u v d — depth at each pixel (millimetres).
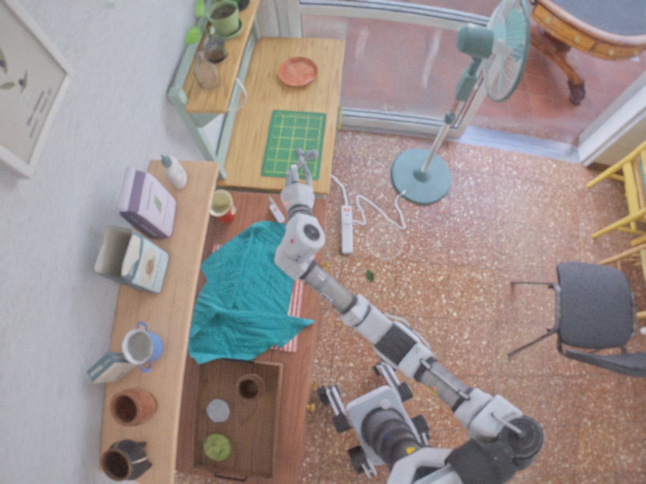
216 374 1179
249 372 1181
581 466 1762
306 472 1814
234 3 948
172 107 972
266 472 1090
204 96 951
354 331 2022
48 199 538
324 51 1568
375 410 1530
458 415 770
